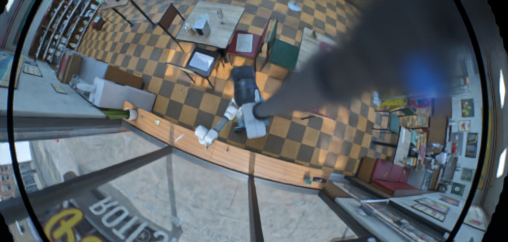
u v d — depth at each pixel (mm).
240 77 570
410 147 1776
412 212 496
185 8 2027
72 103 616
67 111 469
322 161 1960
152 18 2005
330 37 2069
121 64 1946
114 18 1991
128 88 1275
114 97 1081
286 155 1951
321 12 2097
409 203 708
